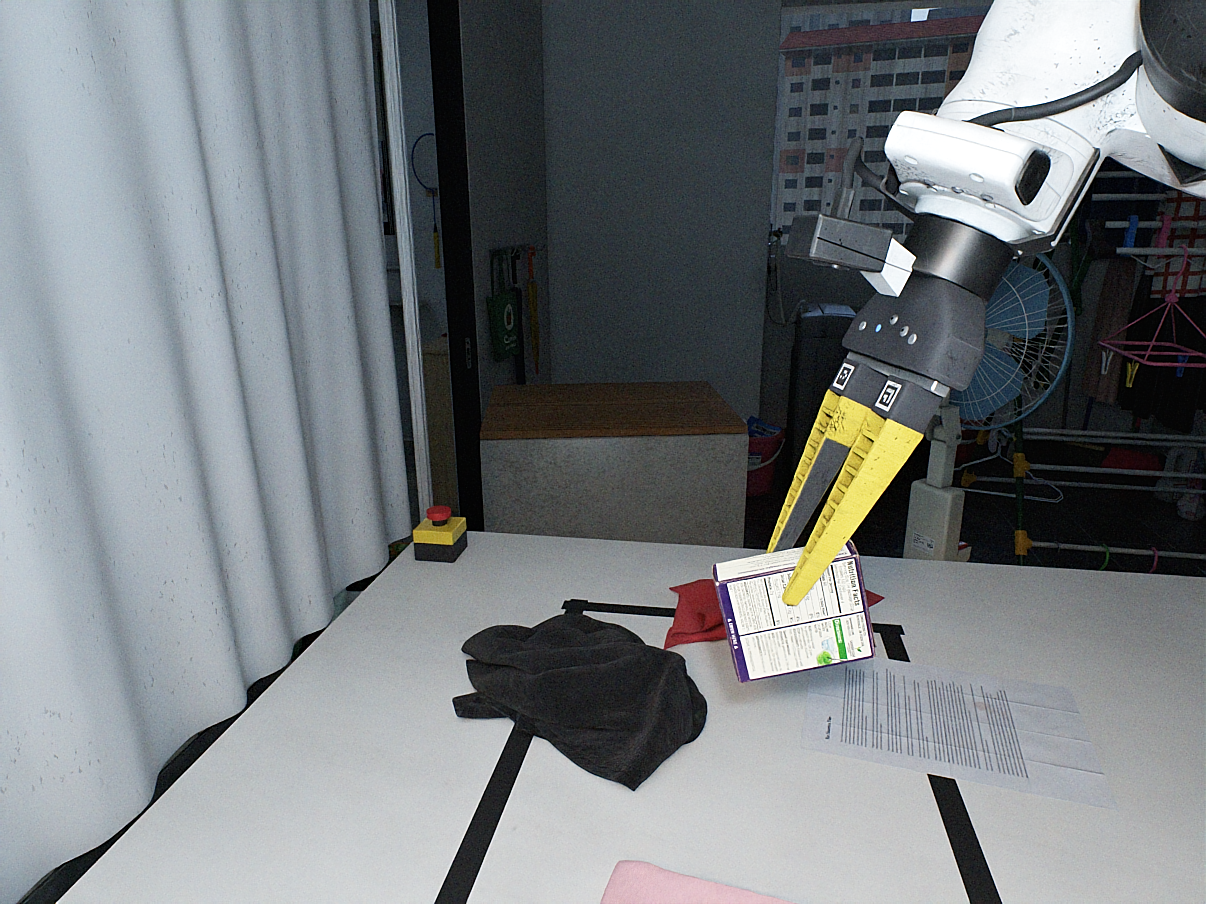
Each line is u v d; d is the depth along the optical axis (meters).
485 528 2.237
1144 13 0.309
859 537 3.398
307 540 1.024
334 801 0.756
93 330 0.692
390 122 1.187
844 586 0.462
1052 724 0.862
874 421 0.433
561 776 0.788
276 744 0.838
